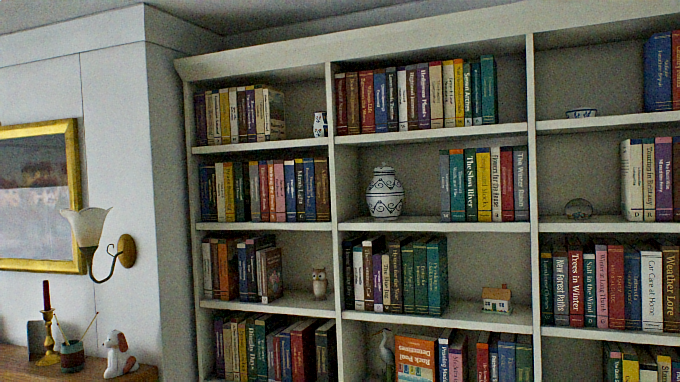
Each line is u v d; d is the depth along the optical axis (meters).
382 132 1.448
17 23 1.593
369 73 1.454
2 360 1.711
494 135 1.392
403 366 1.518
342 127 1.489
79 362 1.585
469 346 1.578
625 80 1.370
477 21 1.264
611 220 1.256
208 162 1.778
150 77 1.577
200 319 1.716
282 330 1.632
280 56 1.503
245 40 1.814
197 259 1.708
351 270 1.506
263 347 1.647
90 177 1.683
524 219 1.309
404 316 1.425
